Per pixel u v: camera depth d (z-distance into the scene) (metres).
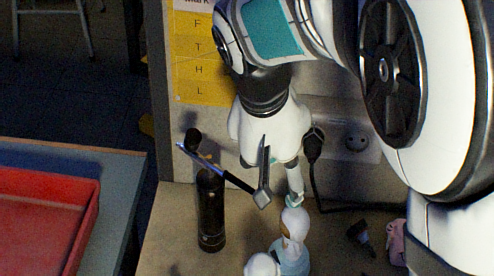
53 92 2.612
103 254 1.115
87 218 1.088
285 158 0.756
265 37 0.533
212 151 1.124
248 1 0.550
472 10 0.224
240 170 1.142
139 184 1.235
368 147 1.015
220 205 1.013
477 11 0.222
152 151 2.396
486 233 0.253
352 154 1.027
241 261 1.059
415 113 0.246
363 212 1.132
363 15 0.279
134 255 1.368
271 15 0.491
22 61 2.743
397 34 0.254
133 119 2.511
